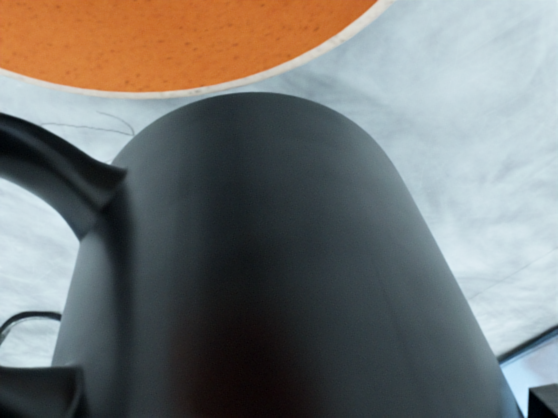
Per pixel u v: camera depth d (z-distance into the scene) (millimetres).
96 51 93
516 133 219
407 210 117
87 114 217
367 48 188
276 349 72
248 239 91
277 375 69
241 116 128
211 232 94
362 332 76
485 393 75
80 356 86
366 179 116
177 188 109
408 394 68
